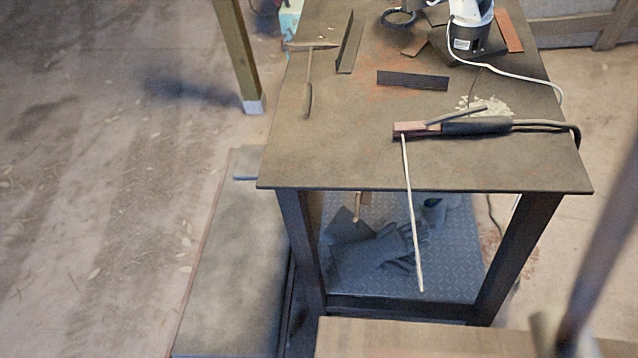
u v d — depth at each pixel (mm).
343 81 975
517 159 769
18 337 1572
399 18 1131
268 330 1385
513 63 955
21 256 1804
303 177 791
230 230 1665
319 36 1097
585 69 2250
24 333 1579
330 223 1451
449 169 769
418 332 604
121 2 3296
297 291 1571
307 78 971
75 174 2099
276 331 1381
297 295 1561
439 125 826
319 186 772
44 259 1782
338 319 627
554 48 2397
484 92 900
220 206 1751
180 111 2355
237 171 1833
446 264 1328
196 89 2478
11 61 2831
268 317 1414
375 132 853
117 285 1666
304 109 885
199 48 2772
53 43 2957
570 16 2209
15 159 2208
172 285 1641
